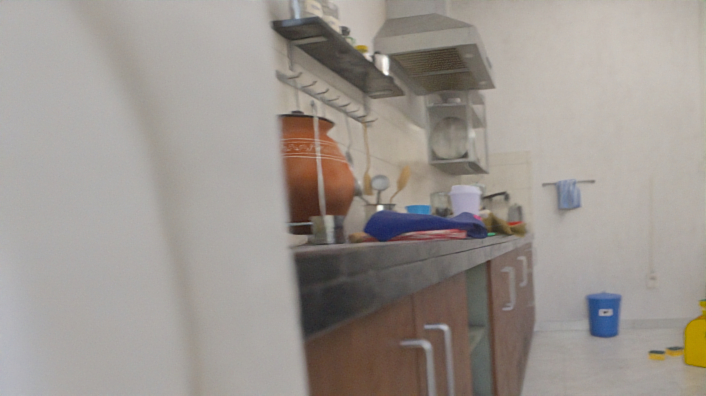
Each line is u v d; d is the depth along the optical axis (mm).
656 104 3186
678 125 3187
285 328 203
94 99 116
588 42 3185
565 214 3375
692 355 2448
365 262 378
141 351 119
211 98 160
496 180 3397
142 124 136
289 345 205
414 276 502
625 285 3391
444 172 2912
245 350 174
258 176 186
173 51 149
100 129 116
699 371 2357
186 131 149
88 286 110
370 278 385
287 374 202
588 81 3224
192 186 150
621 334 3268
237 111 173
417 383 567
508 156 3363
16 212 103
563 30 3195
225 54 168
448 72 2063
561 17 3183
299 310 277
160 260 125
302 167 891
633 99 3202
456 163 2596
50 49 113
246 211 178
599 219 3349
